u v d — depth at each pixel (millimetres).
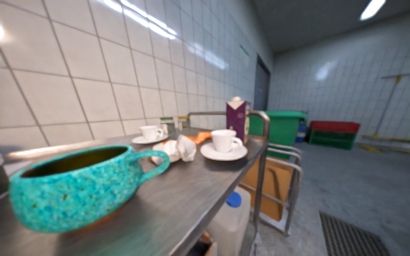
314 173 1237
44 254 88
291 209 559
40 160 271
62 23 329
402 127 1710
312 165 1413
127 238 98
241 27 1182
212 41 858
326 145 2137
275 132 853
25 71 296
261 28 1667
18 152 277
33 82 308
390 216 728
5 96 281
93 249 90
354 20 1625
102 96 422
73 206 86
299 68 2355
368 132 1944
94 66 394
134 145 377
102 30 395
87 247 92
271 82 2772
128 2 438
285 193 689
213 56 894
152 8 506
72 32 345
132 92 496
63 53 339
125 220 114
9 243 96
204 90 871
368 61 1772
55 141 353
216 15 849
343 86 2010
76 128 383
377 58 1711
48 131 339
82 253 88
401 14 1504
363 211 769
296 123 751
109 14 402
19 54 286
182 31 643
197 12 706
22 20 282
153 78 558
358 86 1898
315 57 2158
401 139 1707
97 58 396
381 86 1748
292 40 2084
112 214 120
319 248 571
